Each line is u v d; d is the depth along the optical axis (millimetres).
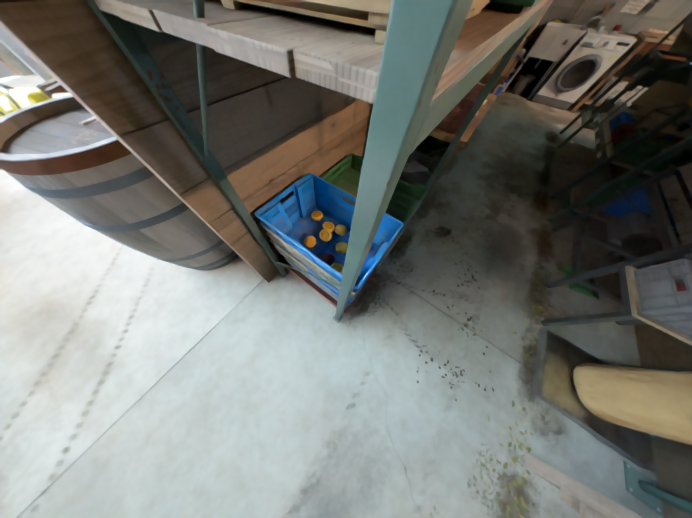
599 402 894
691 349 1010
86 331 1130
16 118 686
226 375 1038
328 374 1056
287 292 1304
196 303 1242
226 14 198
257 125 617
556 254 1558
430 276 1408
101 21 293
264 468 856
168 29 208
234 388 1008
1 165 561
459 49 152
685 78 1710
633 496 849
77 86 319
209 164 515
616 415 848
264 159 716
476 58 179
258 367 1063
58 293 1245
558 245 1610
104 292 1260
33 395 964
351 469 863
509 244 1597
